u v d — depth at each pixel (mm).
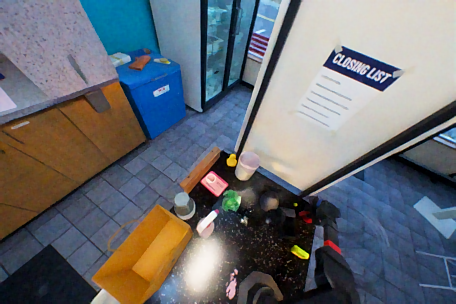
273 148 889
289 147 819
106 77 1052
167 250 659
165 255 647
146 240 596
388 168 2427
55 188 1190
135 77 1349
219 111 2518
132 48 1676
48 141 999
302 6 437
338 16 413
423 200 2127
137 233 494
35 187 1071
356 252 1544
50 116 943
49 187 1149
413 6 344
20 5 666
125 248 470
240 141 1009
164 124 1945
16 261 1077
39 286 1025
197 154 1916
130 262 560
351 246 1571
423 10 341
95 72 988
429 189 2305
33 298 989
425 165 2232
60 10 763
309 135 706
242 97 2903
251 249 721
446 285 1509
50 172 1103
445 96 408
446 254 1711
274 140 843
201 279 623
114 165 1632
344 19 411
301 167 873
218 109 2545
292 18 444
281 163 941
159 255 644
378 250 1597
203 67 1762
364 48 428
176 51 1809
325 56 484
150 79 1426
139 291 479
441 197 2248
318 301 376
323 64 500
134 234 478
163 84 1594
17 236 1156
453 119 429
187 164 1802
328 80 523
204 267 648
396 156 2550
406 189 2215
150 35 1770
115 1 1356
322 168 796
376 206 1934
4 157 864
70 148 1134
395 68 422
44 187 1120
